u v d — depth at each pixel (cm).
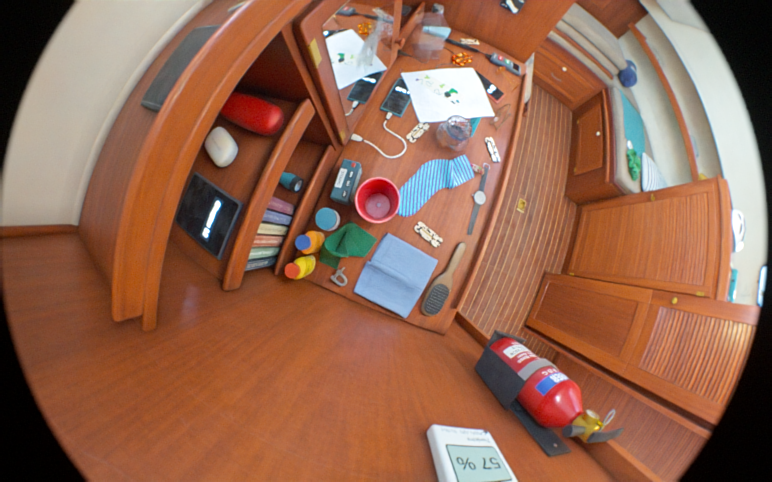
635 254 74.4
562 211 143.2
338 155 60.3
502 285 140.5
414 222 60.7
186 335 16.6
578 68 101.1
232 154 32.6
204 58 10.2
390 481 10.8
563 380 21.3
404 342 44.9
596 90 106.2
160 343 13.0
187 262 31.2
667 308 38.4
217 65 11.9
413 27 60.9
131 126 12.9
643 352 42.2
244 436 10.2
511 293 140.5
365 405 20.8
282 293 42.9
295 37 19.4
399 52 59.4
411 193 60.6
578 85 115.1
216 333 20.3
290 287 48.5
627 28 58.3
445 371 36.6
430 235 60.4
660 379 27.2
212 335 19.5
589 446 13.4
